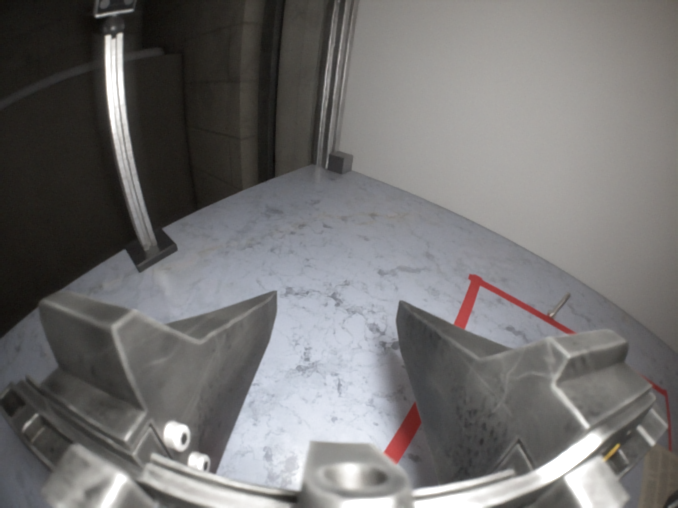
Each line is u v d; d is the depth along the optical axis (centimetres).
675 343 20.0
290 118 75.6
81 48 59.9
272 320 10.0
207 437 5.2
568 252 34.8
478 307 28.1
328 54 39.7
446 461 5.5
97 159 67.9
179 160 102.5
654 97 12.6
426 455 15.4
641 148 18.5
